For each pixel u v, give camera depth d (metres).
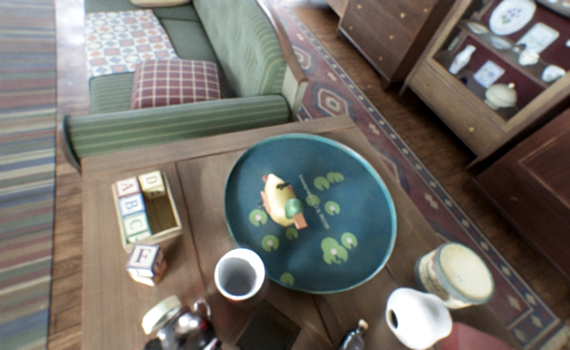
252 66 1.149
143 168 0.651
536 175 1.514
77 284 1.114
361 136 0.884
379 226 0.683
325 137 0.814
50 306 1.057
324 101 2.194
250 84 1.156
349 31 2.719
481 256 1.602
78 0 2.329
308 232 0.632
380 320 0.551
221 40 1.406
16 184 1.301
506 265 1.602
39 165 1.379
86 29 1.428
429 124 2.318
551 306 1.509
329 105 2.176
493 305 1.433
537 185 1.514
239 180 0.679
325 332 0.517
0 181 1.296
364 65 2.700
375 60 2.489
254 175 0.697
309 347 0.497
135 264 0.445
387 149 2.002
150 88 1.064
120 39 1.413
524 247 1.718
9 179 1.309
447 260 0.570
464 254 0.588
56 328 1.024
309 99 2.169
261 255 0.576
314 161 0.769
